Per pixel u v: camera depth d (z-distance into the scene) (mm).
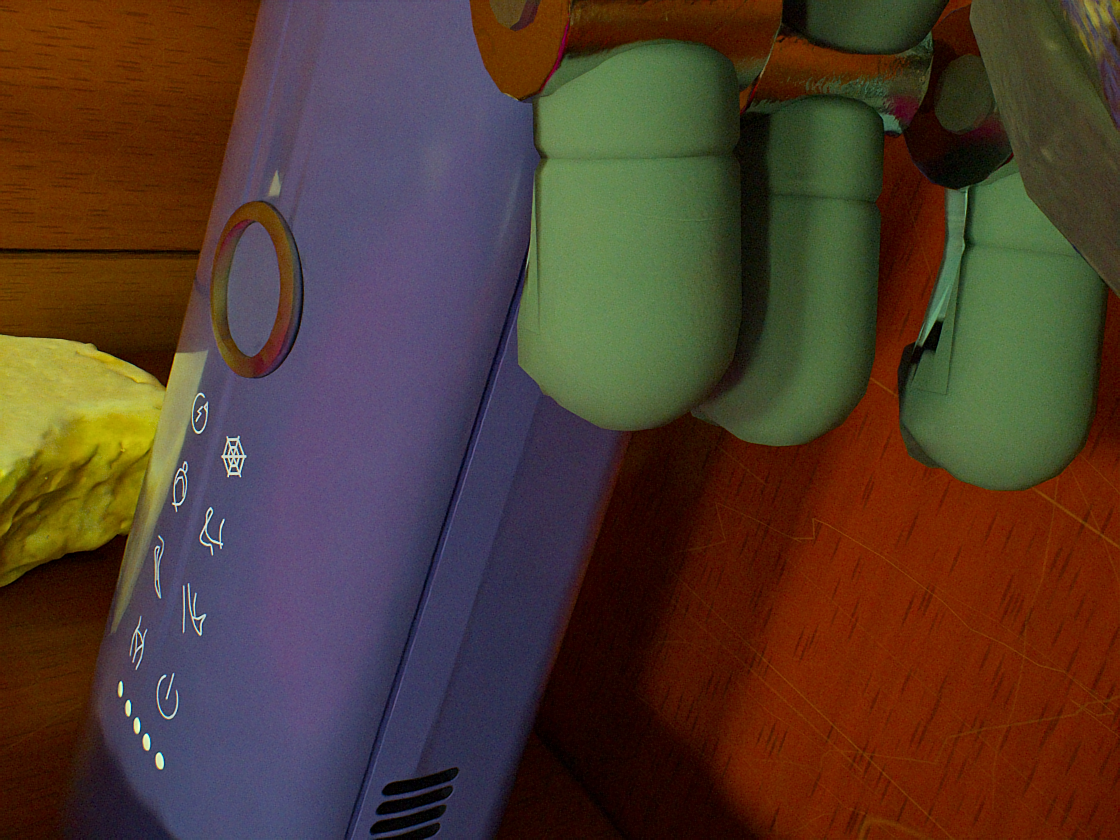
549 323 87
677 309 86
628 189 85
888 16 97
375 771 145
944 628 189
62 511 236
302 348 138
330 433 136
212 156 322
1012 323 104
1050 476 107
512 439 138
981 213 105
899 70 104
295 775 143
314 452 137
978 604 186
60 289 312
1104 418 173
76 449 230
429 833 155
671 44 86
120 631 164
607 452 148
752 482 215
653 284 85
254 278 144
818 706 204
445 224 127
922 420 107
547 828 224
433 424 133
